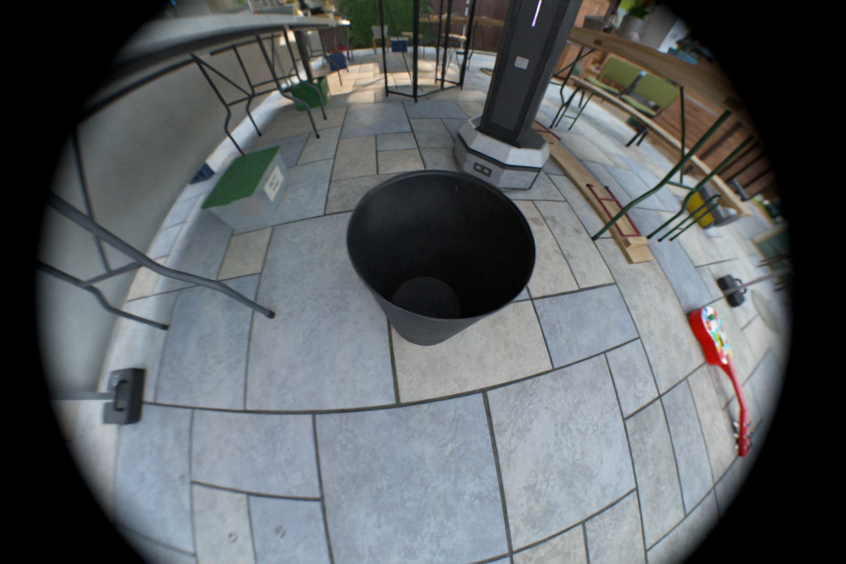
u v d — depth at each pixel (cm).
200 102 82.1
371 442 49.1
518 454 47.1
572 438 47.8
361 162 102.5
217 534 31.5
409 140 114.3
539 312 66.0
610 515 35.2
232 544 31.0
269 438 47.3
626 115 244.4
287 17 53.6
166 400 47.6
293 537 35.0
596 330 62.9
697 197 97.1
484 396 55.1
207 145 96.1
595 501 38.2
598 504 37.6
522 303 67.5
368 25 356.8
